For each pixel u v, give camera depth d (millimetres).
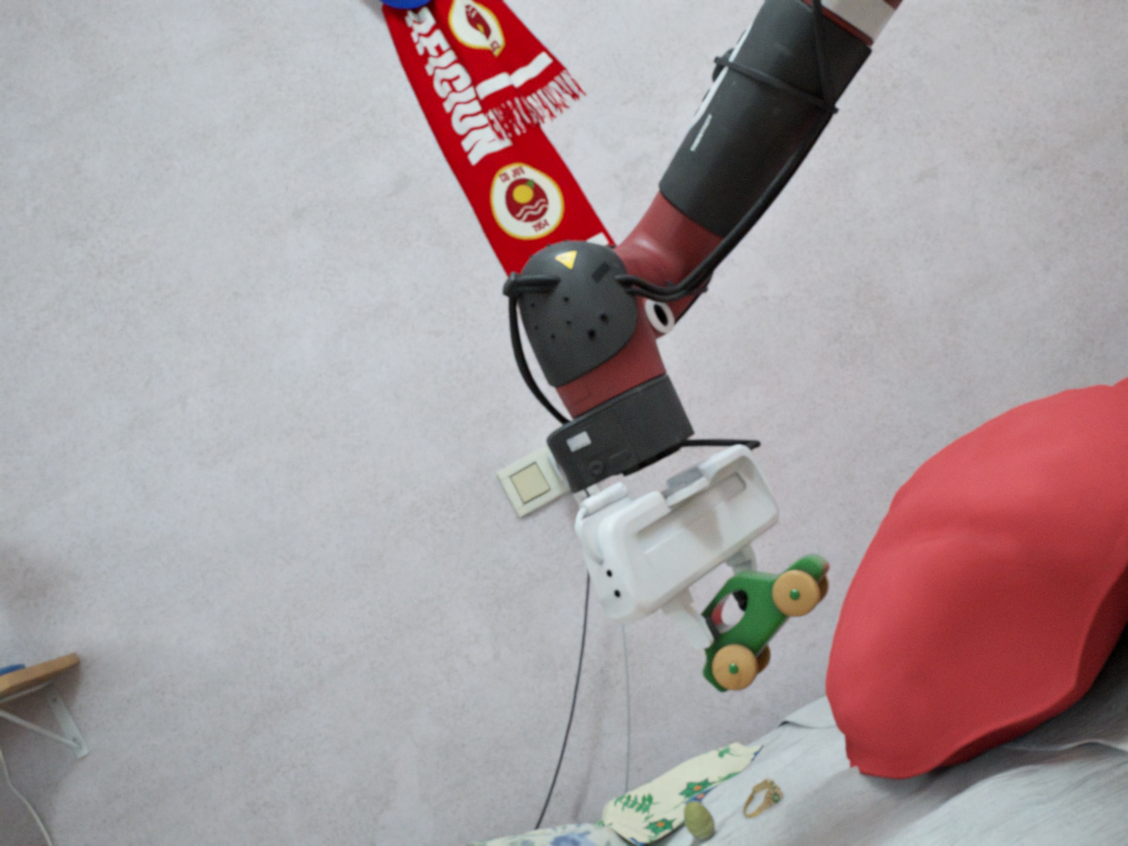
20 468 1636
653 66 1664
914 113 1656
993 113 1654
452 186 1656
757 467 830
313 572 1623
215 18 1675
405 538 1624
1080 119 1653
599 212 1651
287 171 1660
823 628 1610
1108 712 999
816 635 1610
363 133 1662
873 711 1081
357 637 1616
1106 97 1654
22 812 1606
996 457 1077
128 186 1661
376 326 1644
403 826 1599
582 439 756
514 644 1613
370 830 1599
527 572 1620
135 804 1605
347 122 1664
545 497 1616
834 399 1631
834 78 778
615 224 1650
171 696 1614
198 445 1636
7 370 1646
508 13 1658
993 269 1640
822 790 1132
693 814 1228
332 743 1607
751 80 786
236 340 1645
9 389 1644
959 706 980
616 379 745
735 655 745
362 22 1673
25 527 1631
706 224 839
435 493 1628
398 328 1644
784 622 747
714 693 1606
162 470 1634
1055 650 925
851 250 1644
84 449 1637
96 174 1662
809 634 1610
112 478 1634
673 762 1601
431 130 1658
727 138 805
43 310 1651
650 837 1277
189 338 1646
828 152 1653
